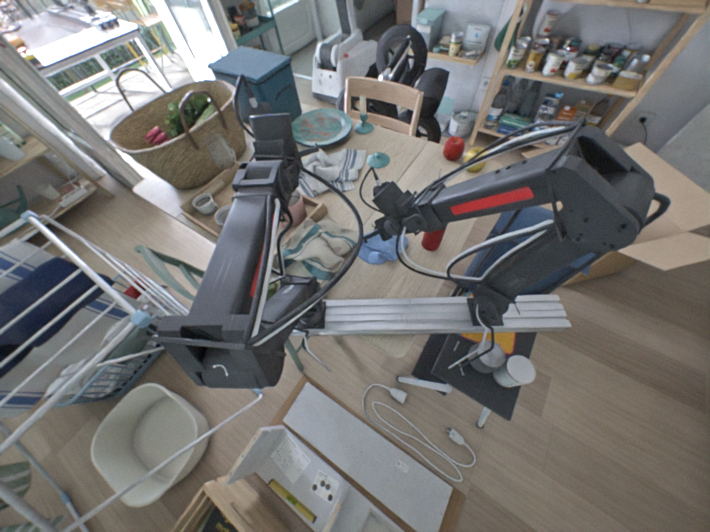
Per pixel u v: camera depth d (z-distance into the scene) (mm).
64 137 1977
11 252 644
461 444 1109
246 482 1092
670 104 1599
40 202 1962
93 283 659
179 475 1022
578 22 1556
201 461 1145
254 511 957
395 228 568
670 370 1195
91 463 1171
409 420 1168
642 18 1422
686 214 1174
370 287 716
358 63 2359
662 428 1088
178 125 887
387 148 1026
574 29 1585
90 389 1191
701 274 1421
